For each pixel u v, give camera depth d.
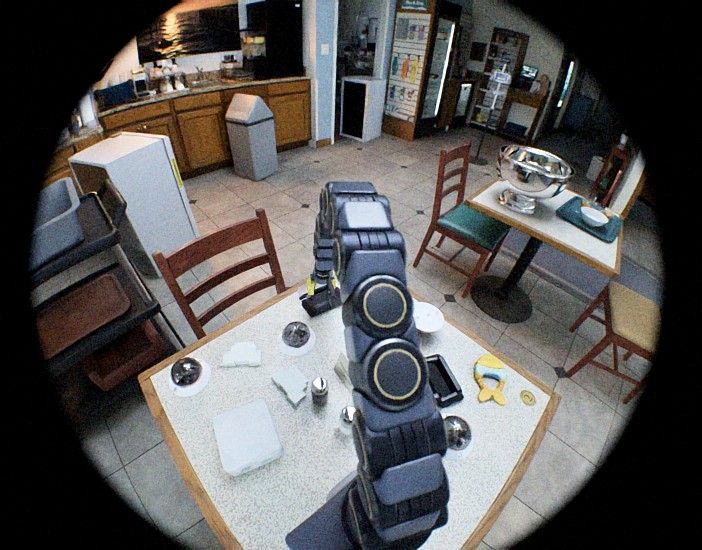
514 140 4.850
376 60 3.805
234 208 2.588
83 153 1.425
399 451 0.206
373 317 0.226
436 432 0.215
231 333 0.731
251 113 2.549
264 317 0.776
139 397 1.272
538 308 1.862
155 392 0.597
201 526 0.916
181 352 0.678
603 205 1.429
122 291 1.087
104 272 1.184
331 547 0.296
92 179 1.411
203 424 0.558
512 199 1.317
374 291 0.232
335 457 0.532
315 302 0.808
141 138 1.571
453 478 0.509
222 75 3.059
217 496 0.463
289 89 3.175
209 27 2.632
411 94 3.831
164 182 1.675
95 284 1.117
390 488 0.204
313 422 0.581
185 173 2.889
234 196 2.755
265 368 0.665
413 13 3.254
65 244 0.740
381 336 0.226
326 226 0.440
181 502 0.971
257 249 2.163
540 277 2.105
